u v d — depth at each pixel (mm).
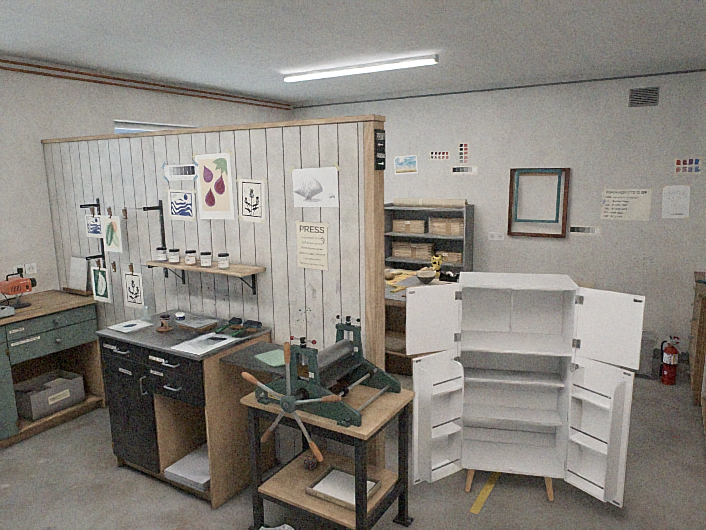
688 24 3260
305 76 4638
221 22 3067
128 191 3641
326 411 2349
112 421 3202
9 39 3384
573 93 5007
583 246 5180
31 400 3667
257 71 4597
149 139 3441
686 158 4619
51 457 3409
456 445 2839
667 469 3174
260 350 2843
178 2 2694
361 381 2509
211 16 2946
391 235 5963
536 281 2795
